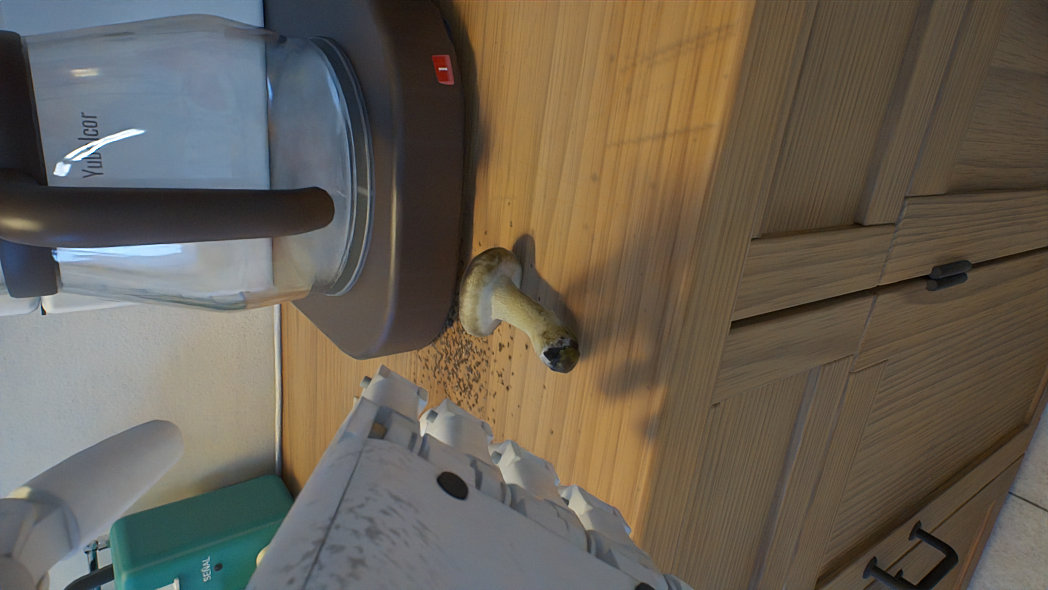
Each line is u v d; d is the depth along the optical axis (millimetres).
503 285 244
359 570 70
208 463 589
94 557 509
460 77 269
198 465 583
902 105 288
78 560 546
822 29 240
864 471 450
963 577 822
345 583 68
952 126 328
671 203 195
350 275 298
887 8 264
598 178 219
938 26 282
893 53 279
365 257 288
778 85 187
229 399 580
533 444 269
